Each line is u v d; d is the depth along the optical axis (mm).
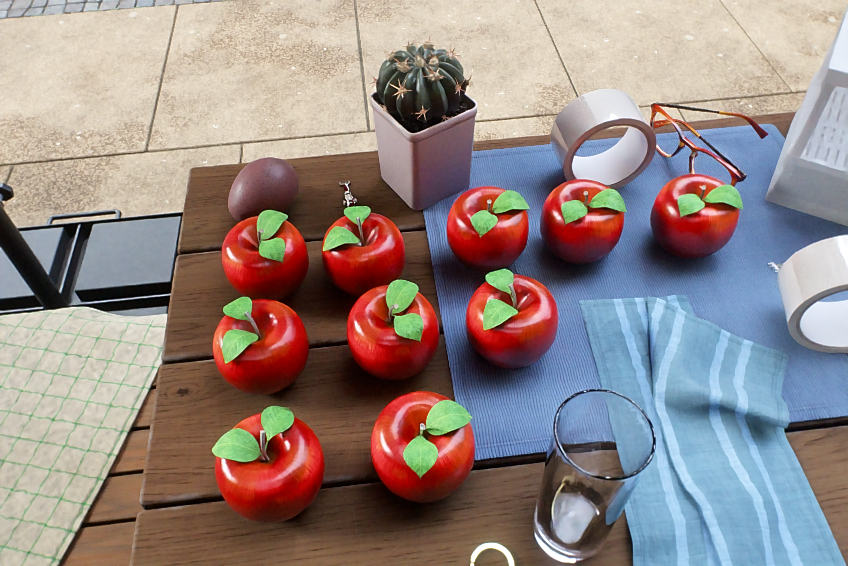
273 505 461
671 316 599
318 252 679
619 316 615
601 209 613
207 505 516
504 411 558
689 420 544
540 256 665
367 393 575
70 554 854
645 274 647
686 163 747
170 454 543
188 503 526
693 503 499
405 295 549
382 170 730
